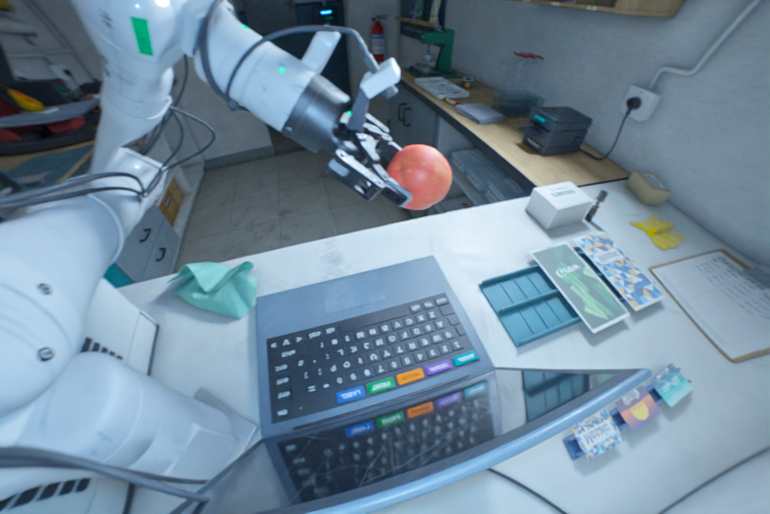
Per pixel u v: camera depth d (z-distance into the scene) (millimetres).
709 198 560
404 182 317
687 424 301
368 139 314
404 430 207
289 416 325
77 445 137
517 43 1039
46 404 141
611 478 271
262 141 2529
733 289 444
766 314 404
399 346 386
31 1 1366
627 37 634
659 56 579
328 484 140
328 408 332
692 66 527
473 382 306
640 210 626
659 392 321
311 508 115
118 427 158
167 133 2145
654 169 680
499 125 954
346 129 292
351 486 132
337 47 3164
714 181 542
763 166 468
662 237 550
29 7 1357
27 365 103
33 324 110
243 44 213
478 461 124
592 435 297
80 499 212
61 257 147
